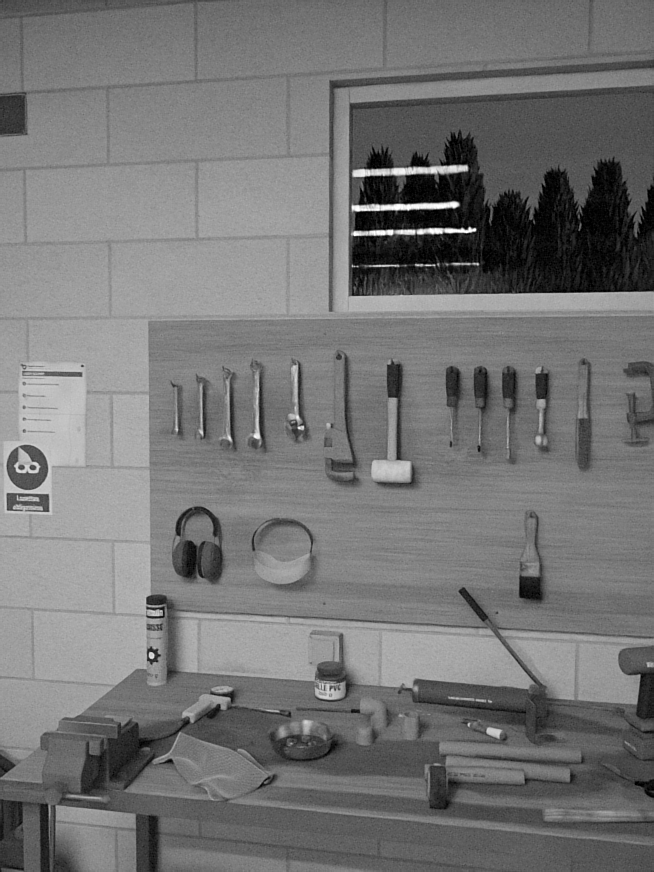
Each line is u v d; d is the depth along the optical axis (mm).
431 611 2283
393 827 1633
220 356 2353
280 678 2397
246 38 2308
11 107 2445
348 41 2257
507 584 2241
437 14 2210
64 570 2504
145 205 2390
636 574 2177
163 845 2495
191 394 2375
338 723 2082
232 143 2333
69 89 2413
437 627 2304
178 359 2377
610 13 2130
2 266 2484
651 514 2162
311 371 2307
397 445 2274
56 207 2441
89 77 2400
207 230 2361
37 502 2504
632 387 2152
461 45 2203
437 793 1661
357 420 2291
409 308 2317
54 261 2452
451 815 1644
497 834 1596
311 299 2317
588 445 2181
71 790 1632
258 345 2331
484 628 2280
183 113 2354
